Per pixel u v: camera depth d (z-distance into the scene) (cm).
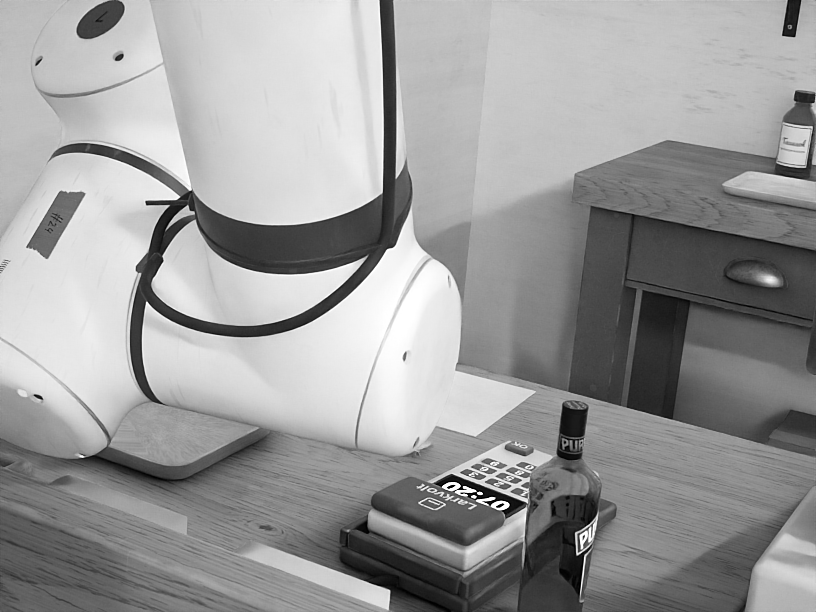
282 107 53.7
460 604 81.2
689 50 255.2
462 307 292.0
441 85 261.8
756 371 262.7
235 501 94.5
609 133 266.8
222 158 56.0
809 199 216.0
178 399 67.7
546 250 279.3
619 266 225.7
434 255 275.0
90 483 71.7
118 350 66.9
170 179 71.8
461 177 278.0
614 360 230.8
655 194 217.1
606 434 111.6
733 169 237.2
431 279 64.4
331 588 63.3
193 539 62.6
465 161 278.0
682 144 257.0
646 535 94.6
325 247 58.4
